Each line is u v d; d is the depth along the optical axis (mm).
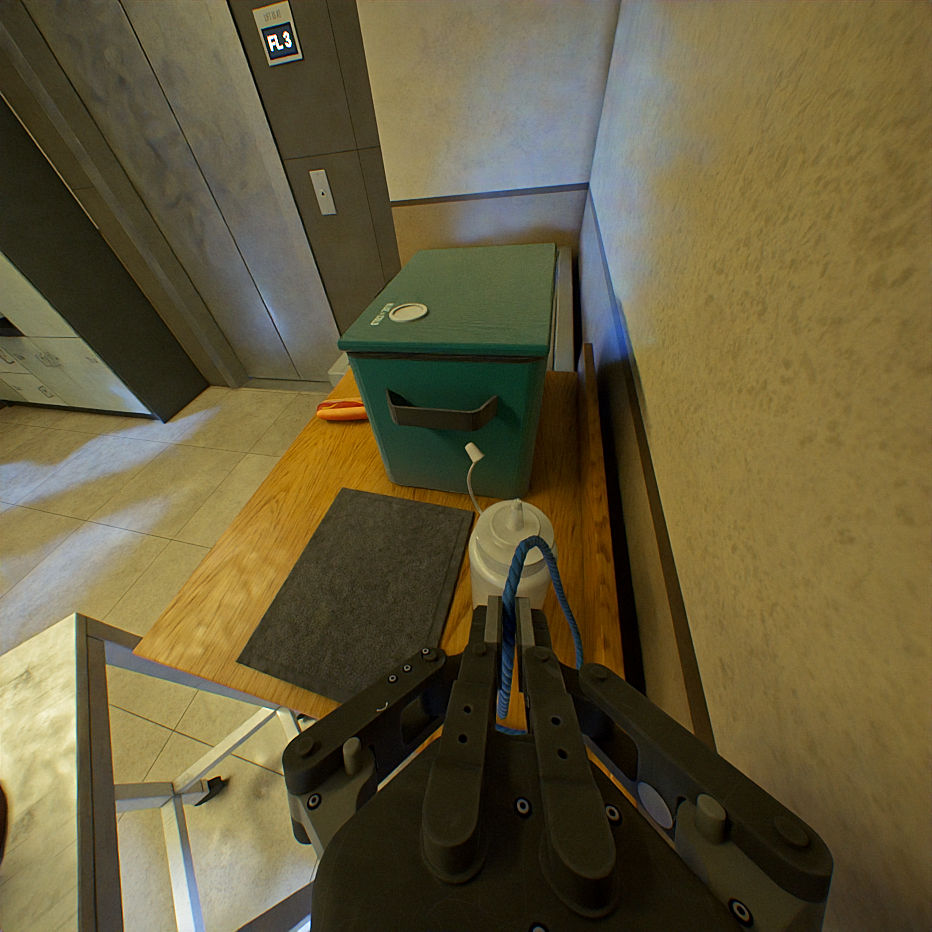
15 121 1524
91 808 336
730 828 74
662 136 399
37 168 1605
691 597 219
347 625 366
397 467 465
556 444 521
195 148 1550
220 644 372
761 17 217
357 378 367
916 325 107
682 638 224
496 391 331
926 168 110
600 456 416
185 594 418
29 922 280
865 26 139
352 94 1194
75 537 1694
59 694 398
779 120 187
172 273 1975
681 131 338
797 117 173
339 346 339
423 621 360
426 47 1071
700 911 61
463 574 395
